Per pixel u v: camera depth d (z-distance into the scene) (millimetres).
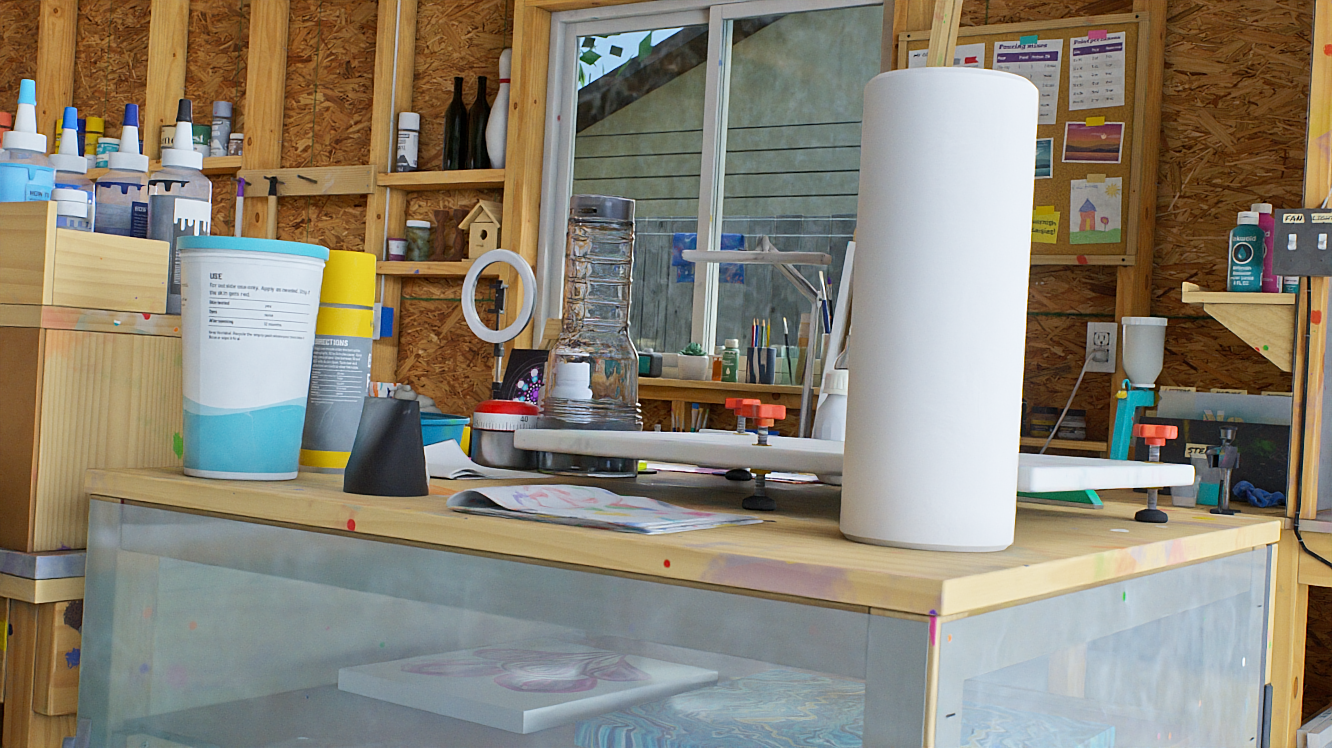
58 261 1197
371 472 1057
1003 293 905
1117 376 3573
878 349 913
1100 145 3600
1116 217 3573
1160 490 3024
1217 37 3610
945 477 895
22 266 1204
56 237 1195
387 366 5019
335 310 1232
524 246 4612
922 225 899
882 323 912
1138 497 2888
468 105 4919
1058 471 1004
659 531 913
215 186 5595
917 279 900
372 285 1253
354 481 1062
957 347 895
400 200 5033
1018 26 3718
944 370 895
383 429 1062
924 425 897
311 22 5340
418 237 5022
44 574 1177
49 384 1195
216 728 1122
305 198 5327
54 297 1195
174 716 1152
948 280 896
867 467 916
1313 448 2537
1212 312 2645
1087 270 3766
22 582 1183
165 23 5624
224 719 1151
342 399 1234
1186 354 3625
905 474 900
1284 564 2570
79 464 1220
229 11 5584
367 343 1250
